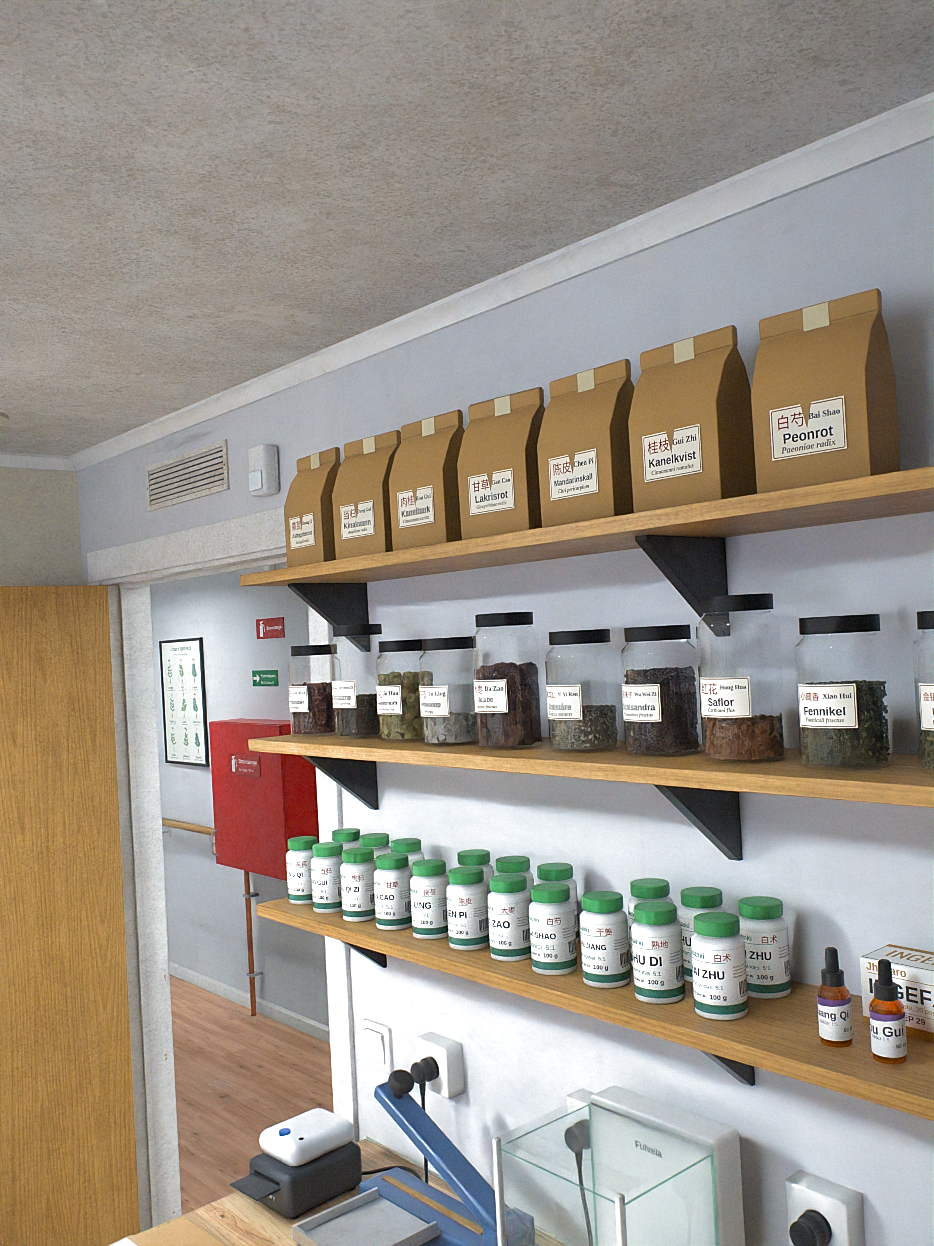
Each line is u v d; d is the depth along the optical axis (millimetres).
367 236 1485
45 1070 2704
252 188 1311
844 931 1309
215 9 942
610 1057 1600
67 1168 2730
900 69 1108
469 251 1564
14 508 2904
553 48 1034
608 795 1585
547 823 1681
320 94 1097
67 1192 2727
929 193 1200
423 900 1633
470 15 972
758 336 1370
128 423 2595
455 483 1628
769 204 1352
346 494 1802
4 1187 2630
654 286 1490
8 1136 2641
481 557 1540
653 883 1447
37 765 2722
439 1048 1842
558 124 1188
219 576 5746
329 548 1873
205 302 1729
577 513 1404
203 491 2463
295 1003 5321
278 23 968
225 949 5836
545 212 1434
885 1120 1277
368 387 1990
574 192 1374
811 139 1259
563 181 1339
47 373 2105
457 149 1236
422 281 1683
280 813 5016
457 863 1847
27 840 2699
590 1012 1326
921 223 1208
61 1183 2718
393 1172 1779
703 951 1241
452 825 1853
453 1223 1614
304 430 2154
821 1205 1303
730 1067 1377
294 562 1942
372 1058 2035
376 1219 1635
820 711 1132
